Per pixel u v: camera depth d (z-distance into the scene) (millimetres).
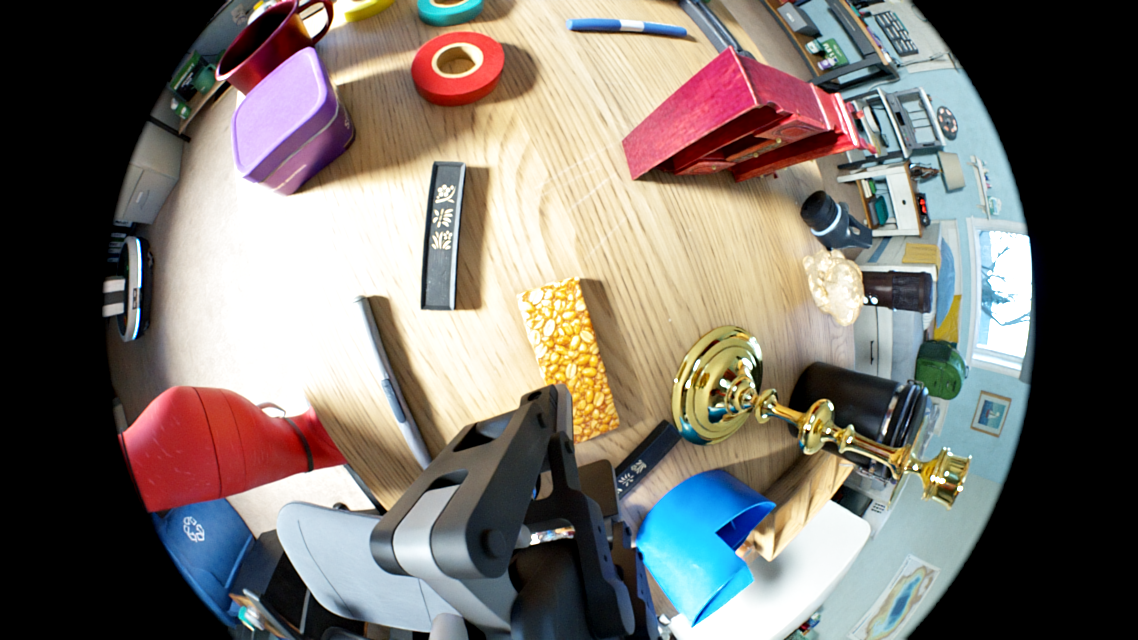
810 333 314
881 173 1070
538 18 192
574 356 215
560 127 210
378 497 197
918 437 85
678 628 472
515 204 208
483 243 205
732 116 116
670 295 248
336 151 158
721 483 254
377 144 175
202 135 435
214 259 604
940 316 874
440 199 186
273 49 79
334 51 144
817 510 340
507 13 184
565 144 213
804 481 299
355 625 540
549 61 201
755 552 354
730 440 288
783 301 292
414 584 478
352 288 182
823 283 270
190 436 73
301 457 220
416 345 199
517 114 201
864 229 243
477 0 159
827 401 163
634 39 218
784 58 1254
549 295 206
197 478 66
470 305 207
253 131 95
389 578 462
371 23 149
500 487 51
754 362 272
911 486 1292
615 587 57
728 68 103
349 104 162
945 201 823
